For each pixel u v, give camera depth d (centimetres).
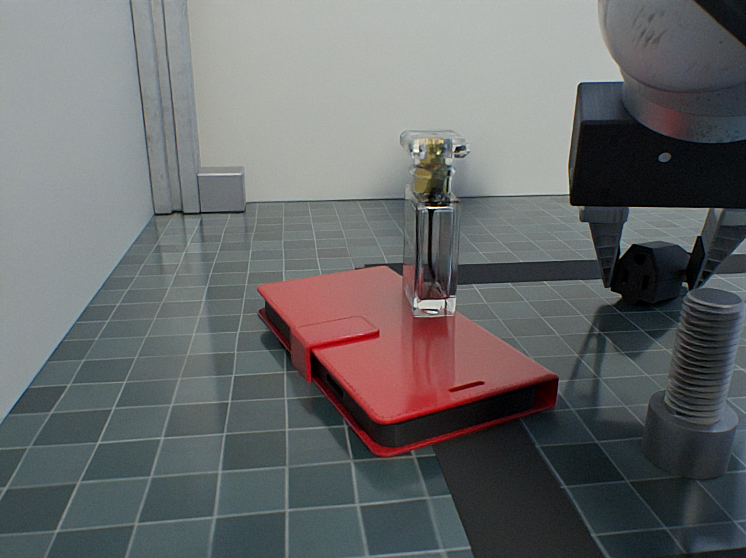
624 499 22.2
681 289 41.3
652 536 20.5
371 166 63.2
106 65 44.3
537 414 27.2
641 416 27.2
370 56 59.7
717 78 21.3
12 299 27.9
